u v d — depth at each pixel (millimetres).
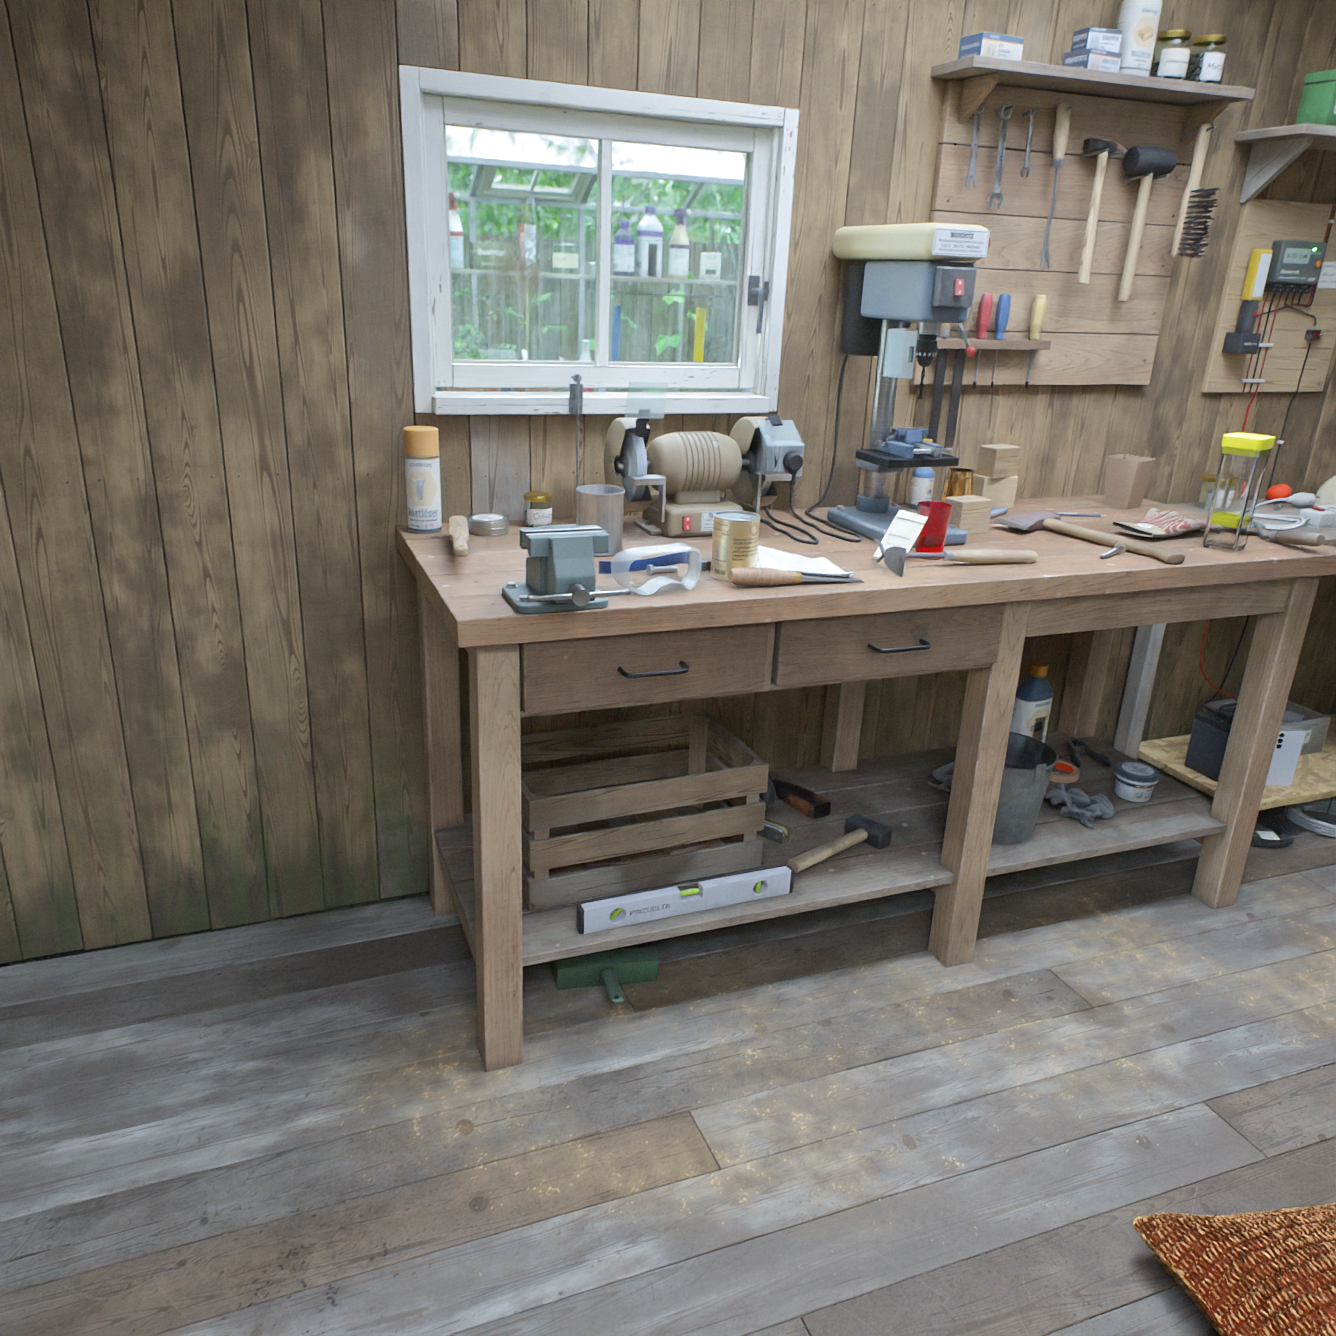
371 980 2195
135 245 1861
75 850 2170
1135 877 2711
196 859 2267
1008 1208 1725
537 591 1691
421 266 2033
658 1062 2002
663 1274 1584
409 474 2072
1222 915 2565
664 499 2104
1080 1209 1730
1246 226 2692
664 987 2211
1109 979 2305
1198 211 2488
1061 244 2507
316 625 2192
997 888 2632
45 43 1729
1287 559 2221
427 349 2087
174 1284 1542
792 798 2505
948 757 2814
